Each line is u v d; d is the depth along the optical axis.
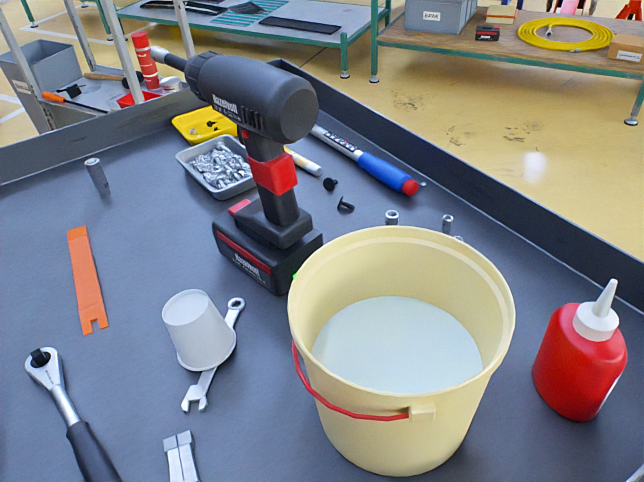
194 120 0.861
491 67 2.900
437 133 2.390
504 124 2.413
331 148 0.786
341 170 0.738
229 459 0.425
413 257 0.425
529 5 3.643
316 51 3.250
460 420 0.354
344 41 2.778
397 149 0.743
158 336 0.528
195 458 0.427
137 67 3.242
